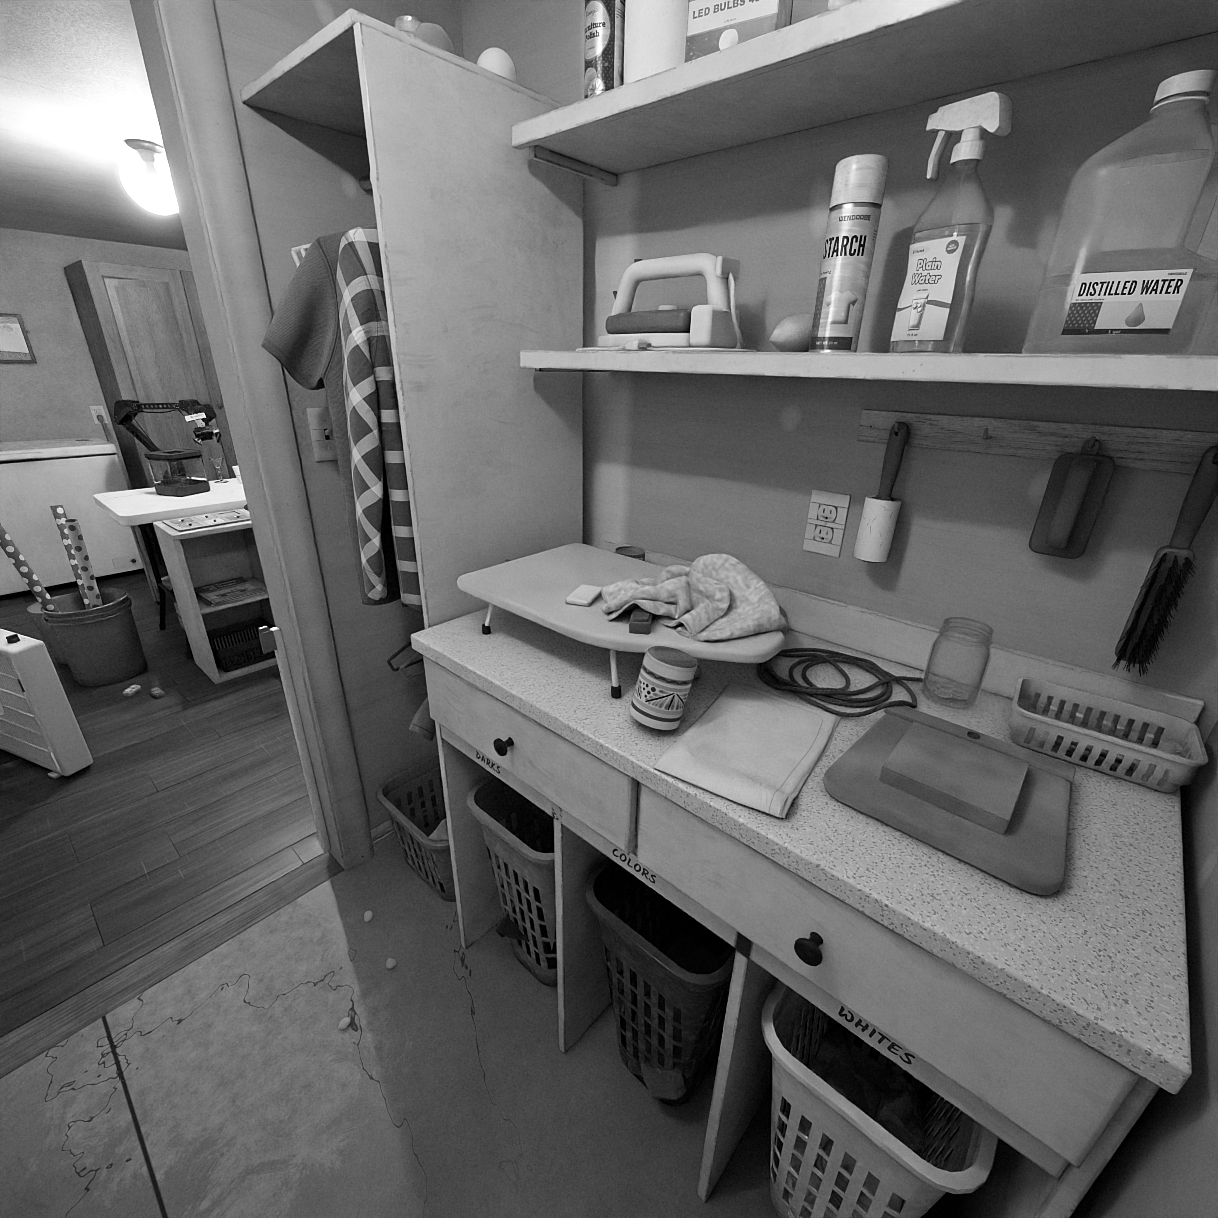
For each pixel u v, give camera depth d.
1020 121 0.738
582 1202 1.033
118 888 1.617
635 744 0.795
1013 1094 0.548
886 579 1.014
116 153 2.242
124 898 1.588
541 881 1.176
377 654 1.570
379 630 1.554
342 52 0.861
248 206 1.078
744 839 0.672
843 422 0.986
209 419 3.135
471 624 1.143
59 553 3.552
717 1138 0.951
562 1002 1.184
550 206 1.079
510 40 1.209
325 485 1.342
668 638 0.857
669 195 1.076
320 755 1.527
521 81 1.220
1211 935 0.552
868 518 0.940
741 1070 0.941
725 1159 1.059
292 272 1.174
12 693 1.912
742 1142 1.117
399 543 1.106
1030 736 0.827
